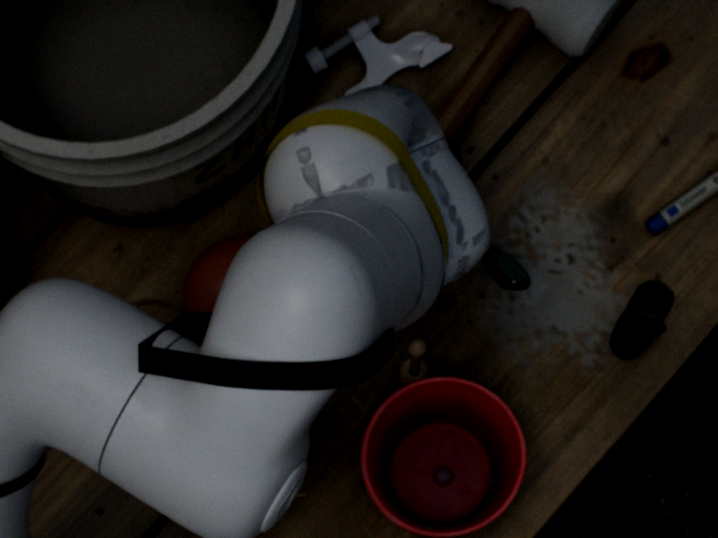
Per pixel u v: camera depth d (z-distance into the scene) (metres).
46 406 0.891
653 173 1.339
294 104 1.355
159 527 1.329
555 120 1.348
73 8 1.367
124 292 1.335
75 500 1.310
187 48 1.359
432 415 1.291
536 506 1.300
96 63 1.359
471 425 1.292
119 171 1.139
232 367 0.856
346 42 1.348
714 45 1.355
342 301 0.853
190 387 0.875
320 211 0.905
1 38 1.318
